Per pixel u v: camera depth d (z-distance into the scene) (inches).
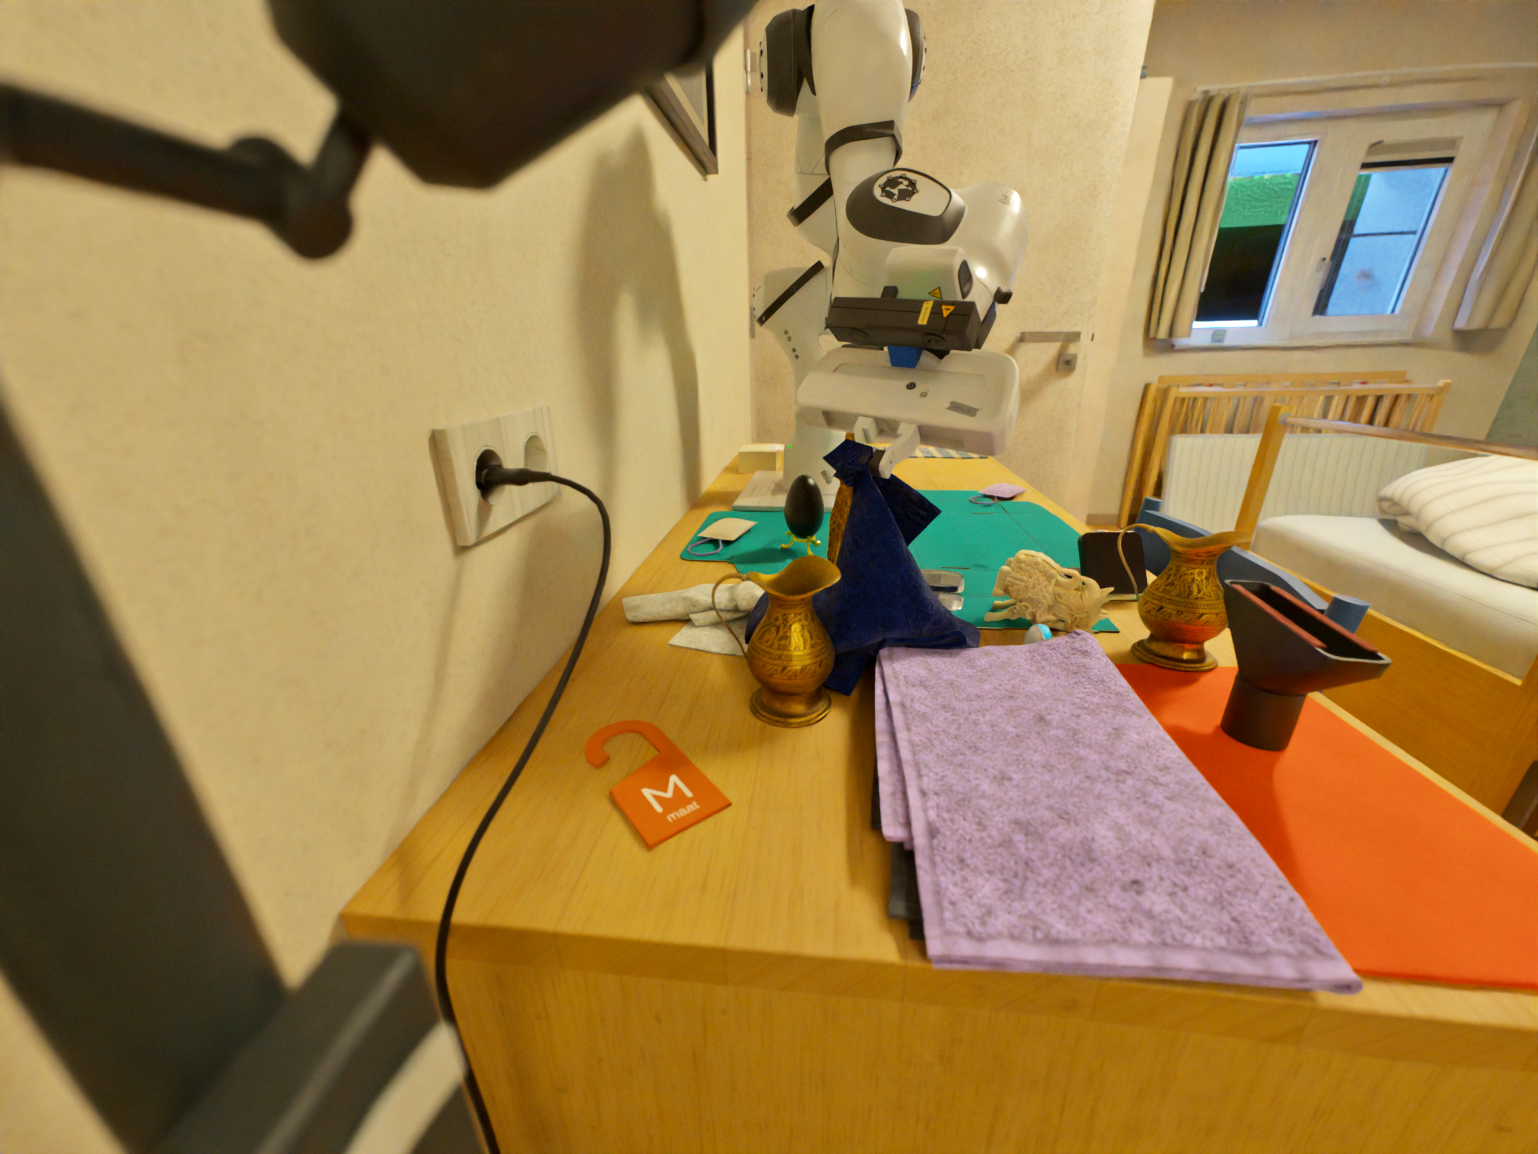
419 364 14.42
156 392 8.90
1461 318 116.04
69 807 2.67
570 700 19.62
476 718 17.18
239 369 10.08
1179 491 122.11
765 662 17.51
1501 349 120.67
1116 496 138.35
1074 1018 11.20
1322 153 115.03
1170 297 117.13
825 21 24.77
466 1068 12.97
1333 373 121.84
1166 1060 11.92
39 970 2.78
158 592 8.97
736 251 59.97
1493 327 114.19
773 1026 12.81
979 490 46.63
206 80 9.58
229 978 3.34
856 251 22.09
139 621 8.74
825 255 67.65
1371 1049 10.67
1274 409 74.49
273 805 10.89
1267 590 17.77
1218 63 108.66
